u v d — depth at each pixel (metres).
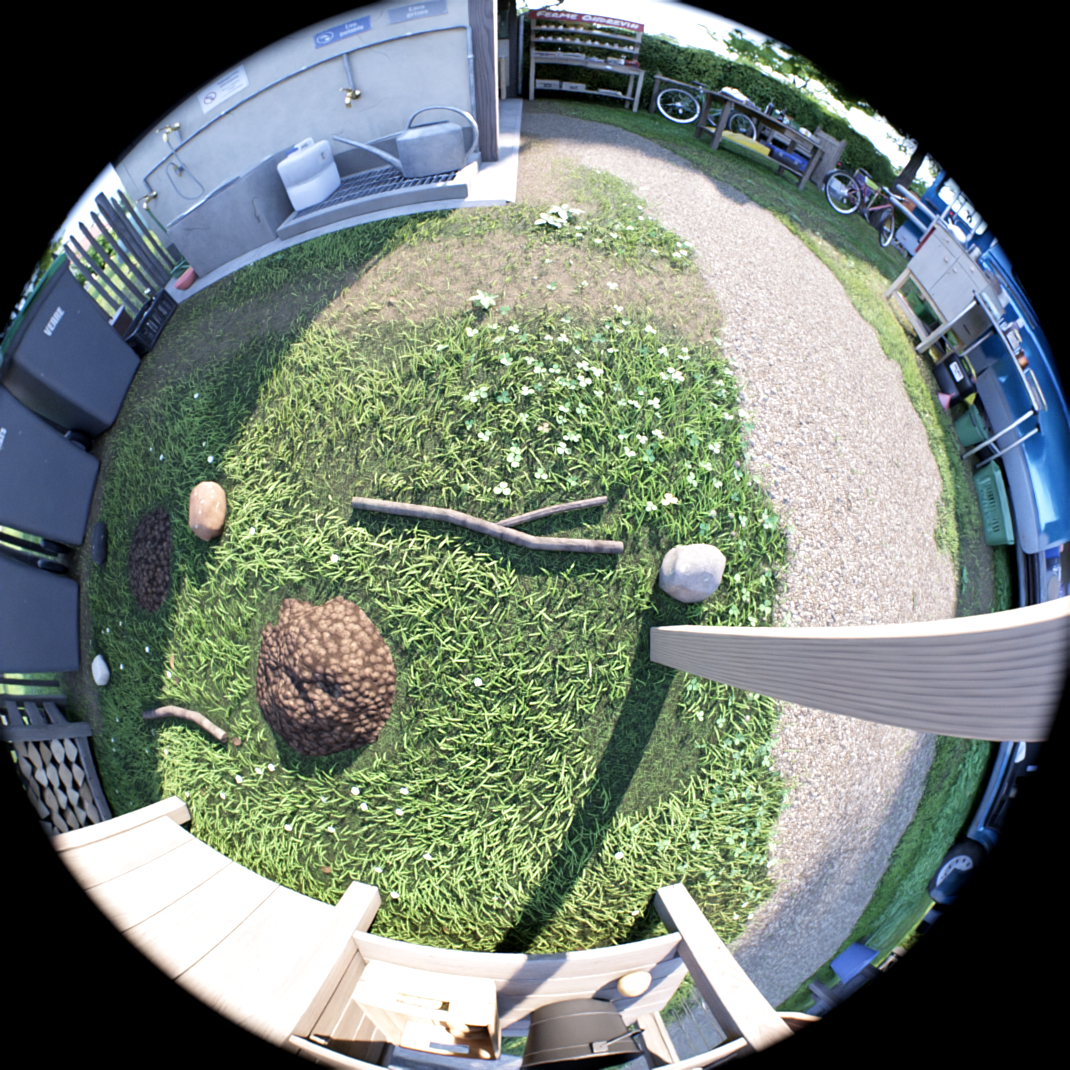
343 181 0.883
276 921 0.228
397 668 0.549
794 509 0.618
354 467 0.622
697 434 0.646
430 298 0.720
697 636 0.396
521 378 0.653
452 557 0.589
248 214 0.647
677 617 0.572
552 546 0.575
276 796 0.477
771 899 0.387
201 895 0.175
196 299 0.809
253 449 0.633
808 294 0.814
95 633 0.502
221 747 0.490
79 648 0.478
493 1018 0.153
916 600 0.573
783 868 0.428
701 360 0.691
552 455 0.629
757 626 0.567
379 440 0.625
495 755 0.520
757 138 1.646
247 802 0.464
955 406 0.799
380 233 0.811
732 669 0.309
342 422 0.643
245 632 0.550
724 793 0.481
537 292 0.725
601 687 0.547
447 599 0.560
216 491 0.571
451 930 0.415
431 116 0.643
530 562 0.589
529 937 0.414
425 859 0.466
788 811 0.473
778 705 0.533
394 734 0.524
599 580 0.584
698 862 0.457
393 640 0.558
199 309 0.785
